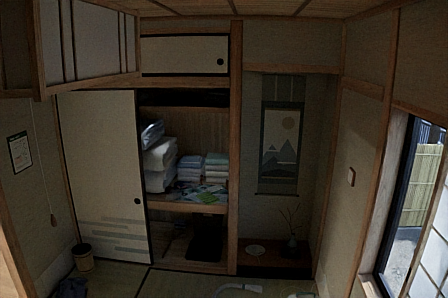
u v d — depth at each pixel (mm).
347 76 2174
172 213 3889
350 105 2102
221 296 2683
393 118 1420
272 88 2895
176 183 3214
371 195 1621
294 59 2283
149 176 2970
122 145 2654
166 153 3118
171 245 3443
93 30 616
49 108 2553
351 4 1519
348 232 2010
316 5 1646
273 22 2208
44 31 454
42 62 444
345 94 2227
